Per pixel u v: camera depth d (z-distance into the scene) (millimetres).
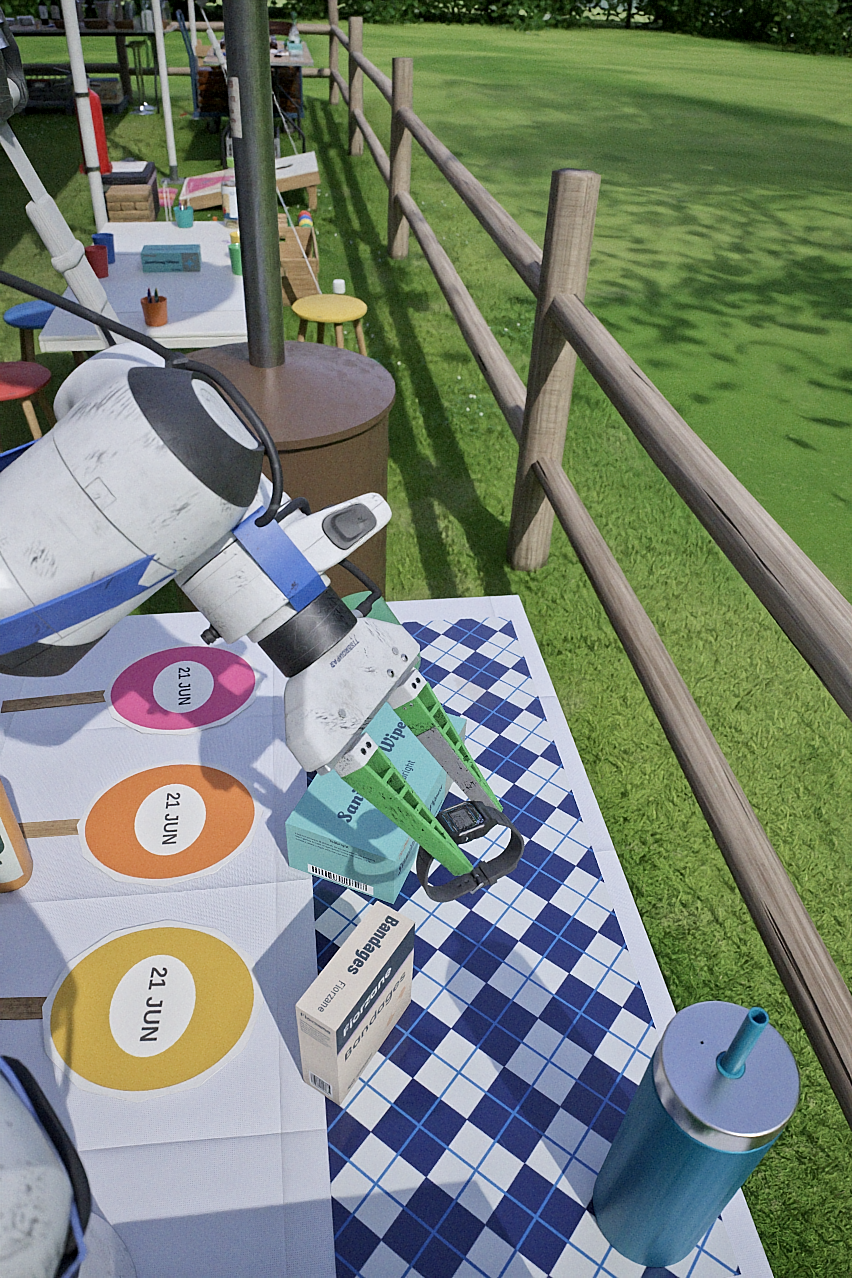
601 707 2042
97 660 984
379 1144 596
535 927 737
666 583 2448
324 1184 576
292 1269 535
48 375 2685
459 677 984
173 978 685
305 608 530
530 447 2250
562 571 2478
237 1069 634
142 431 403
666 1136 447
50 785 838
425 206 5839
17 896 740
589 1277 537
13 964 690
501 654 1018
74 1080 618
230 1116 608
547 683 983
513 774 873
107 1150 585
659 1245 515
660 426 1465
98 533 412
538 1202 571
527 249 2268
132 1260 535
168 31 8198
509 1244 551
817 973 1143
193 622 1044
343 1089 609
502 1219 562
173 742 890
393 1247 547
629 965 712
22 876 738
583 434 3166
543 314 2048
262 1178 577
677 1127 435
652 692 1589
